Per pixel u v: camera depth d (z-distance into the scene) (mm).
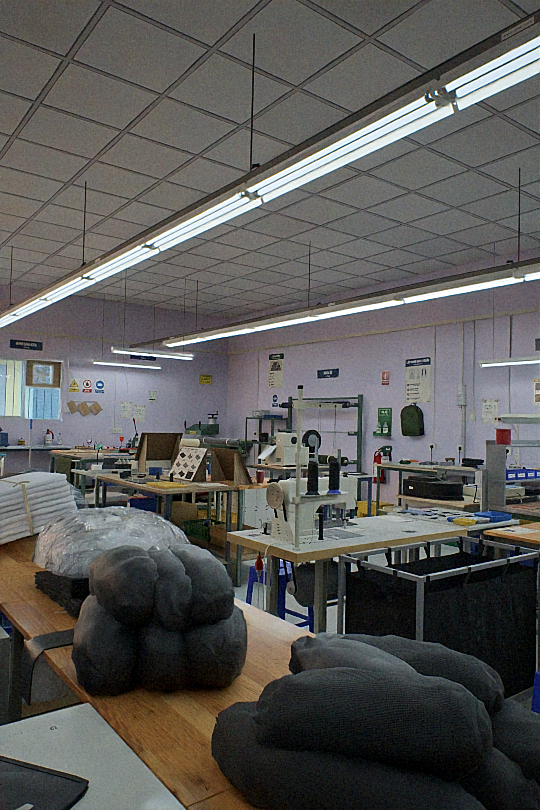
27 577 2046
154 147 4453
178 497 7857
